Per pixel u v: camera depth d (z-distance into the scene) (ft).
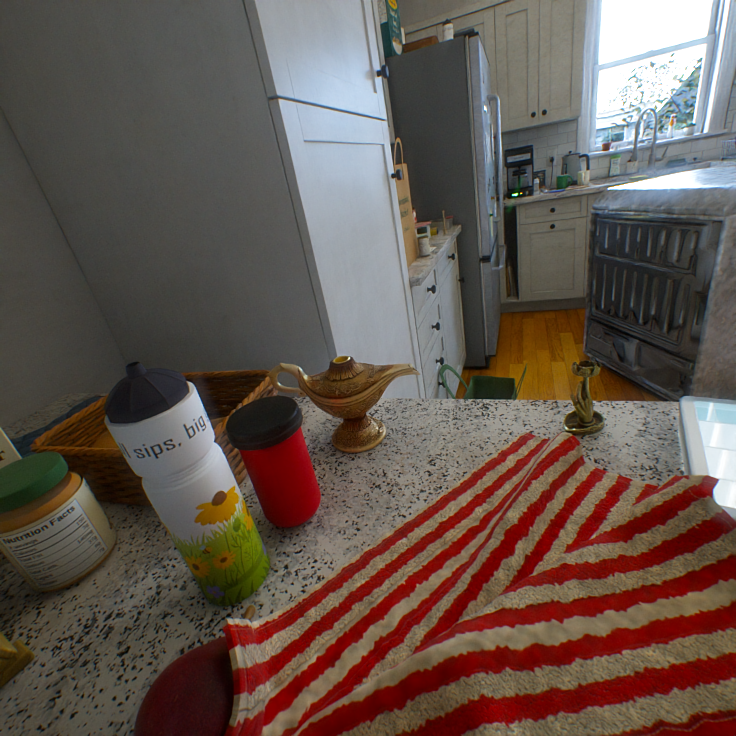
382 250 3.575
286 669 0.939
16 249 2.630
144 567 1.312
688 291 5.517
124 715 0.928
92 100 2.348
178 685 0.760
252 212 2.354
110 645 1.088
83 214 2.755
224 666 0.804
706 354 5.517
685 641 0.830
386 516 1.332
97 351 3.113
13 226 2.618
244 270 2.553
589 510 1.193
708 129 9.544
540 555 1.081
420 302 4.841
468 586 1.003
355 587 1.101
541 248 10.032
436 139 6.771
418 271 4.456
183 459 0.929
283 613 1.052
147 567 1.310
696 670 0.787
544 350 8.771
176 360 3.123
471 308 7.911
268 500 1.270
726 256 4.957
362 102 3.117
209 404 2.127
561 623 0.878
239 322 2.756
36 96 2.453
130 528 1.493
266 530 1.368
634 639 0.847
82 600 1.238
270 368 2.857
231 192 2.338
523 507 1.153
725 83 9.092
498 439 1.591
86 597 1.245
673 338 5.902
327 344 2.616
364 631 0.987
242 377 1.988
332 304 2.575
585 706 0.762
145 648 1.062
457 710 0.754
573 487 1.279
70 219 2.811
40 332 2.749
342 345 2.707
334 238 2.668
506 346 9.286
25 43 2.319
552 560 1.068
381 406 1.978
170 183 2.436
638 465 1.337
